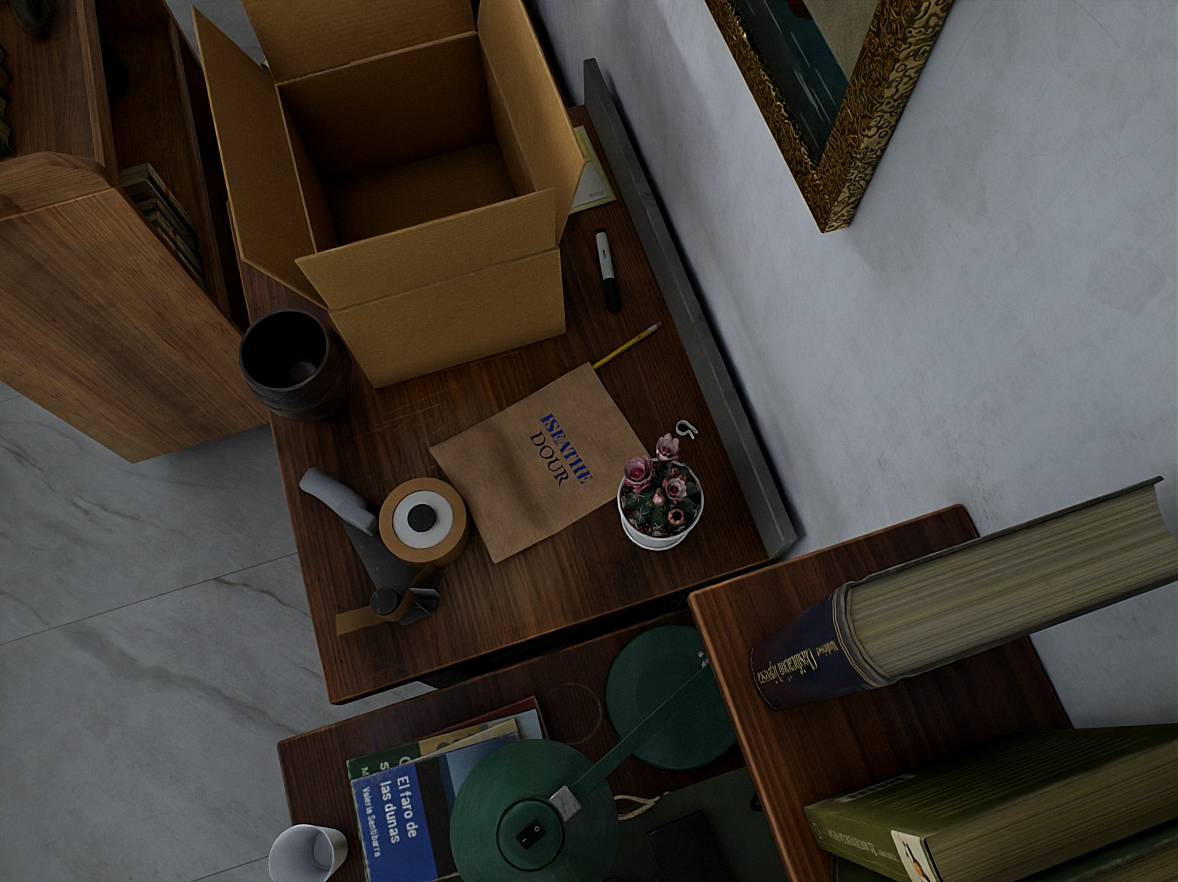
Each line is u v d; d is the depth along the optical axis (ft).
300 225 3.184
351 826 3.241
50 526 6.254
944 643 1.155
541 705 3.388
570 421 3.730
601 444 3.694
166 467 6.405
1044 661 1.892
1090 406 1.497
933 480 2.151
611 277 3.926
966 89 1.564
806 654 1.387
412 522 3.384
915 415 2.141
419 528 3.376
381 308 3.225
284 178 3.219
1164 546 1.197
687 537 3.552
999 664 1.897
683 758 3.261
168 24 5.696
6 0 4.112
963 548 1.190
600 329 3.894
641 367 3.825
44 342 4.511
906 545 1.994
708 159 3.077
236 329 4.996
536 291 3.471
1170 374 1.296
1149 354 1.326
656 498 3.072
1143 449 1.401
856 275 2.225
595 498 3.599
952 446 2.008
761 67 2.222
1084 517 1.214
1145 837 1.115
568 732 3.352
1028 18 1.358
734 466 3.609
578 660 3.448
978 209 1.639
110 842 5.504
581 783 1.973
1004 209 1.564
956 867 1.124
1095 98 1.275
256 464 6.405
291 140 3.469
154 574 6.121
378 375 3.696
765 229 2.747
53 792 5.613
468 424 3.739
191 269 4.809
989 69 1.486
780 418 3.170
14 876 5.436
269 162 3.155
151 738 5.728
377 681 3.364
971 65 1.529
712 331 3.705
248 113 3.157
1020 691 1.876
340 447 3.709
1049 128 1.389
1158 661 1.517
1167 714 1.535
